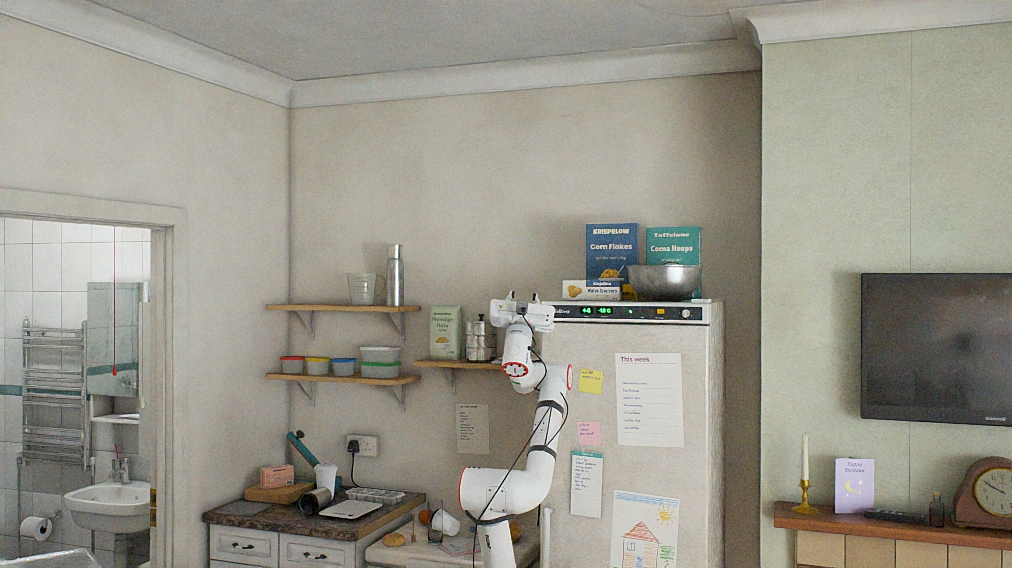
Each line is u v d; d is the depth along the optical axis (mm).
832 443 2728
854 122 2701
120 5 2722
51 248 4377
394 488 3681
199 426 3304
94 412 4111
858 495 2634
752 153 3147
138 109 2998
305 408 3839
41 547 4412
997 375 2482
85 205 2762
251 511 3292
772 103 2788
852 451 2708
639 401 2677
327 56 3337
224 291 3441
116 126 2904
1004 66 2553
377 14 2809
